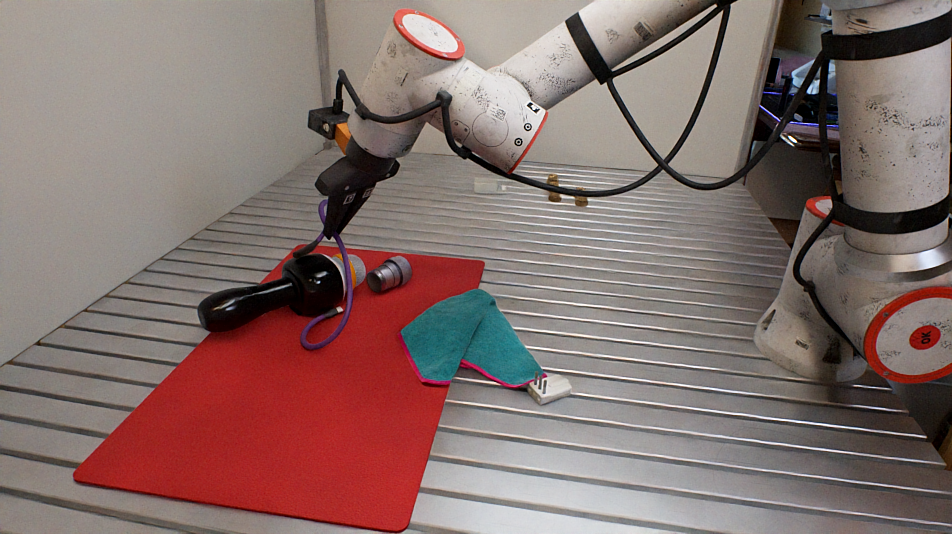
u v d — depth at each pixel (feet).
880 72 1.639
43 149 2.496
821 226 2.041
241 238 3.616
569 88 2.232
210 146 3.704
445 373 2.416
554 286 3.196
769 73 12.556
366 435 2.111
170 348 2.562
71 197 2.674
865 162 1.790
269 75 4.328
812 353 2.493
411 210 4.127
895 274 1.853
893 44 1.587
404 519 1.791
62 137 2.587
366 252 3.466
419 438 2.107
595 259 3.545
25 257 2.464
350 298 2.507
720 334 2.816
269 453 2.014
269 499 1.838
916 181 1.736
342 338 2.657
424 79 1.915
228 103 3.847
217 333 2.656
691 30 2.111
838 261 2.027
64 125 2.590
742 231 3.990
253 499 1.835
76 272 2.748
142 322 2.738
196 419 2.149
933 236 1.813
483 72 1.983
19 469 1.913
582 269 3.391
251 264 3.308
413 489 1.897
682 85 4.789
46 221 2.551
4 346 2.404
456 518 1.817
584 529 1.795
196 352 2.520
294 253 2.785
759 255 3.665
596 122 5.039
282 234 3.690
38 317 2.560
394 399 2.294
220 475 1.917
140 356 2.505
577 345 2.695
